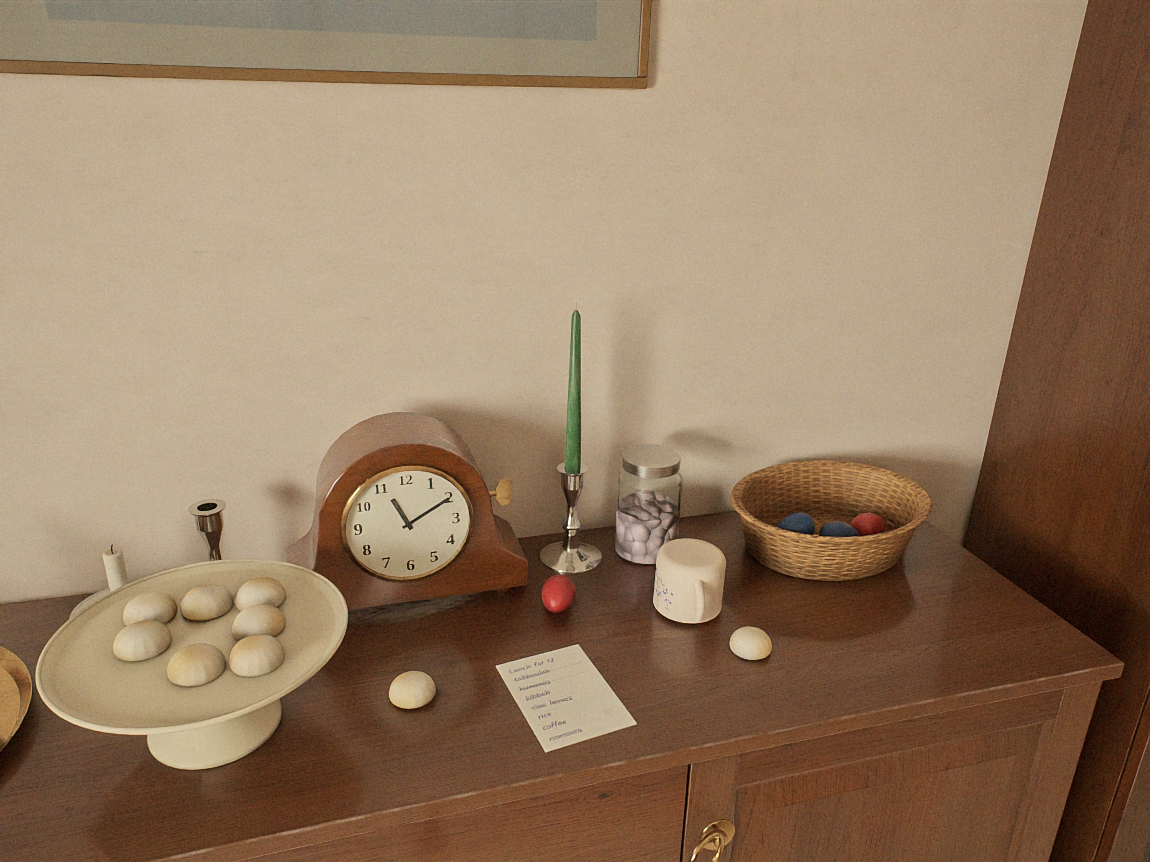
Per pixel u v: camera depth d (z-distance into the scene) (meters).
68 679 0.819
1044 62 1.266
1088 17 1.233
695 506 1.387
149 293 1.042
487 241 1.133
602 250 1.182
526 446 1.261
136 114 0.971
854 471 1.363
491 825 0.880
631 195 1.165
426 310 1.144
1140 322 1.195
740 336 1.293
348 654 1.033
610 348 1.240
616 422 1.288
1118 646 1.278
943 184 1.294
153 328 1.058
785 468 1.355
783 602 1.153
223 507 1.066
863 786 1.026
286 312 1.095
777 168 1.210
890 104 1.222
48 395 1.053
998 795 1.105
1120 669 1.056
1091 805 1.355
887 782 1.035
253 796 0.833
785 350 1.325
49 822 0.803
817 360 1.348
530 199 1.128
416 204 1.090
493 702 0.960
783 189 1.224
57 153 0.964
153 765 0.868
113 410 1.081
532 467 1.277
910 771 1.042
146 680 0.819
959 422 1.477
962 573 1.231
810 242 1.268
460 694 0.971
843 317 1.332
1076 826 1.387
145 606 0.891
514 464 1.266
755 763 0.956
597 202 1.155
